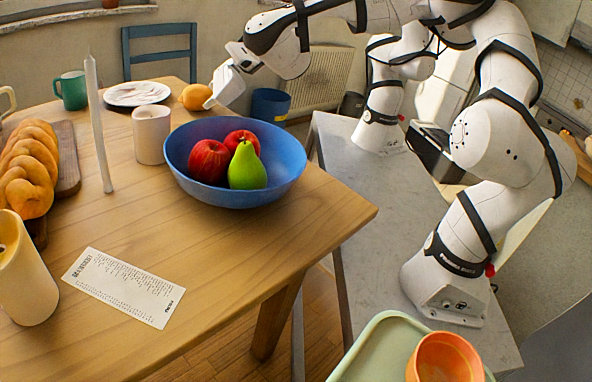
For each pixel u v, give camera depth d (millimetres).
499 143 328
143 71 1388
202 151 491
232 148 535
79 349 274
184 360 946
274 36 555
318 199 573
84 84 680
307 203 558
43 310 279
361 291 551
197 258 417
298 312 1041
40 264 277
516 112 331
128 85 828
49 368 244
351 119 1216
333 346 1091
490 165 346
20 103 1001
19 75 935
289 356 1034
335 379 321
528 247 951
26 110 667
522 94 336
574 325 569
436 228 519
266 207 529
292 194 571
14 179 325
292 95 2191
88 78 355
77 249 380
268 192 446
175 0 1268
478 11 398
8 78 902
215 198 440
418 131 2396
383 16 526
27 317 262
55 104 713
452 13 442
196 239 444
